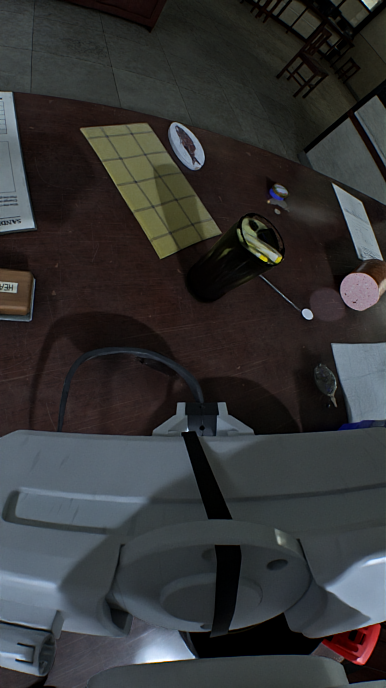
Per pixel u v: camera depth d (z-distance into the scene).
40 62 1.393
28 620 0.058
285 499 0.094
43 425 0.298
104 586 0.061
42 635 0.054
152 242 0.431
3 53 1.262
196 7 2.902
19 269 0.321
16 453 0.107
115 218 0.409
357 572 0.059
